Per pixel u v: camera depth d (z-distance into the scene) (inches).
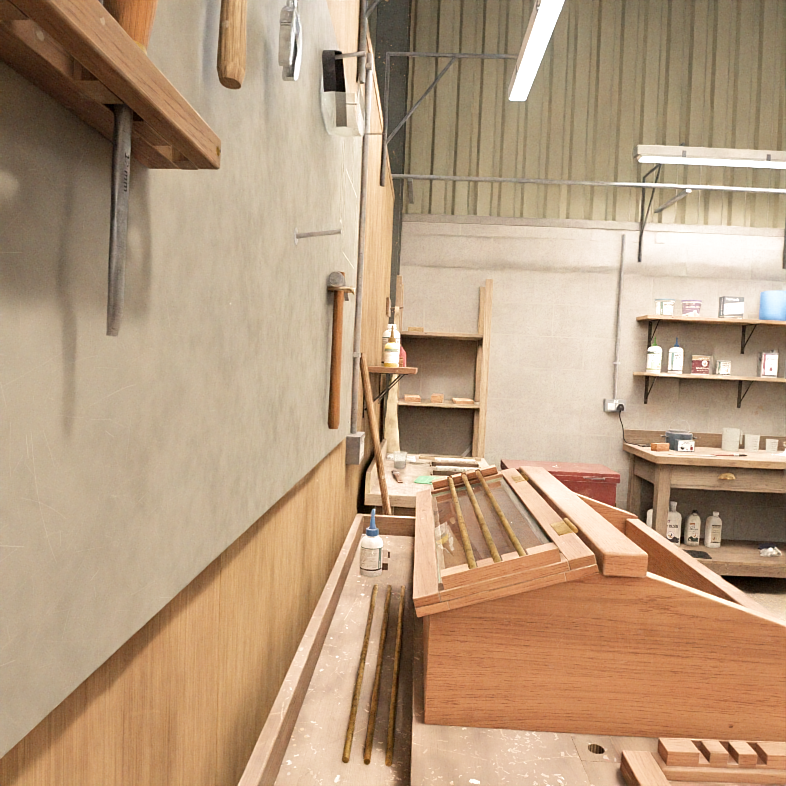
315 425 47.23
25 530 12.32
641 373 161.43
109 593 15.94
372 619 49.16
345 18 57.33
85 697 16.30
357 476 91.09
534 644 30.78
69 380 13.69
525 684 30.89
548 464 159.81
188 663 24.05
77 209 13.65
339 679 39.84
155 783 21.17
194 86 20.00
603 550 30.15
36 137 12.04
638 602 30.45
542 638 30.75
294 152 35.36
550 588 30.63
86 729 16.39
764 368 160.67
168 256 18.71
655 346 162.36
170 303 19.04
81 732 16.14
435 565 34.61
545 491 44.55
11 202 11.42
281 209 32.93
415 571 34.45
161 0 17.19
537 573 30.15
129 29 12.68
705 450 158.66
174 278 19.25
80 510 14.38
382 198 114.61
